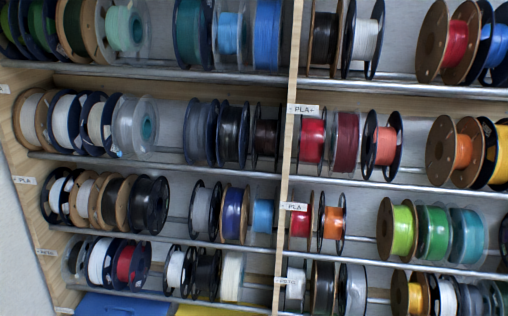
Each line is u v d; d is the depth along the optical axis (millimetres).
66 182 1158
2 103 987
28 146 1073
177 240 1173
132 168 1326
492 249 1170
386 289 1413
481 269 1319
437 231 1023
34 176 1134
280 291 1359
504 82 871
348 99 1082
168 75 921
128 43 915
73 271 1309
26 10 899
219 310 1401
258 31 825
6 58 988
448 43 809
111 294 1457
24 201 1105
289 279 1097
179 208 1380
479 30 760
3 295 1111
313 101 1099
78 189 1167
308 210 1105
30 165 1112
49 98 1054
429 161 1040
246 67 995
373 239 1201
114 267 1259
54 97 1020
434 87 847
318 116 1140
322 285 1180
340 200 1166
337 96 1082
